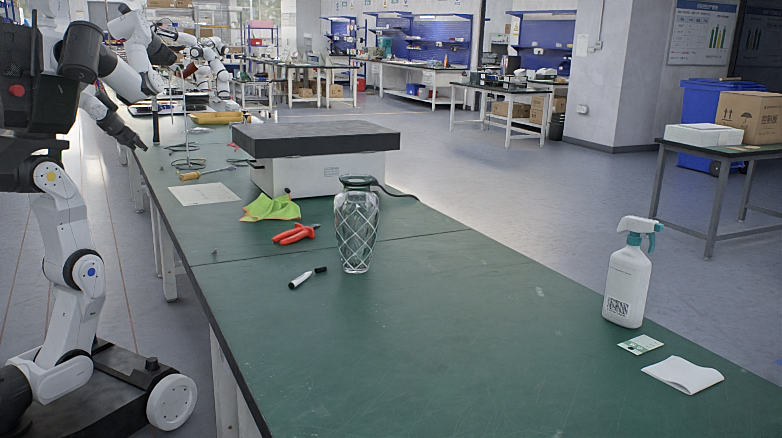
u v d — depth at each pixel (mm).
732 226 4910
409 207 2214
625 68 7589
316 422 981
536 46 9655
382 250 1768
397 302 1430
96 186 5478
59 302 2054
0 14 15277
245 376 1104
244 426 1569
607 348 1247
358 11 16042
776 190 6201
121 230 4327
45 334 2845
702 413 1035
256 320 1318
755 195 5960
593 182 6266
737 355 2864
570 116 8502
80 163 6361
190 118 4189
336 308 1389
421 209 2194
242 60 15643
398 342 1245
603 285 3640
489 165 6916
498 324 1337
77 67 1652
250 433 1557
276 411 1006
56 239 1941
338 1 17155
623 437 967
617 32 7597
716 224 4040
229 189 2379
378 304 1416
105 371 2236
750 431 990
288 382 1090
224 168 2658
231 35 20246
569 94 8472
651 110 8007
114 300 3225
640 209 5317
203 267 1599
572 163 7188
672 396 1083
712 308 3368
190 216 2024
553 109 8990
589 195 5736
